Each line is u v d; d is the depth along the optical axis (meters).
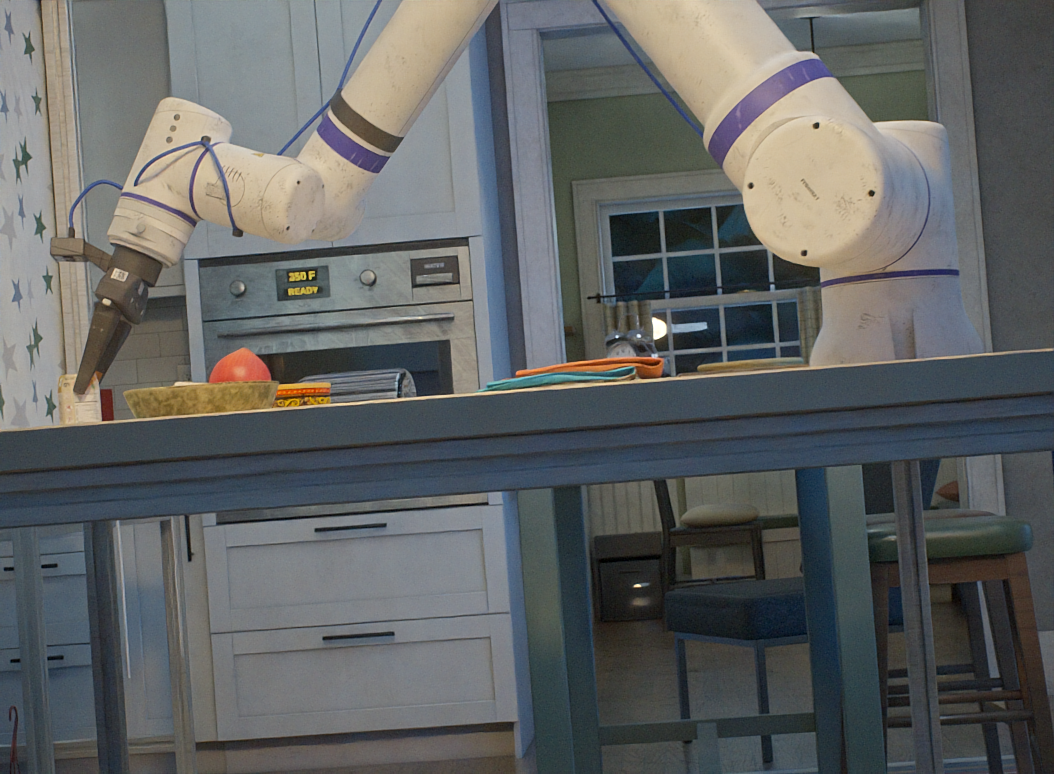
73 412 2.667
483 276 5.994
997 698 4.317
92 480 1.474
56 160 3.362
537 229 6.613
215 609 6.017
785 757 5.610
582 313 10.903
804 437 1.459
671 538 9.757
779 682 7.376
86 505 1.474
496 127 6.647
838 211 2.264
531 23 6.631
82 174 3.386
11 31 3.240
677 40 2.370
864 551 3.903
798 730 4.969
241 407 2.404
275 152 6.048
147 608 6.057
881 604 4.051
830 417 1.450
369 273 5.987
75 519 1.474
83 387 2.663
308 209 2.657
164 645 6.051
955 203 6.535
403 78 2.710
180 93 6.062
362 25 6.042
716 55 2.348
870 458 1.448
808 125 2.278
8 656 6.071
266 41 6.058
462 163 6.006
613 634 9.867
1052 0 6.549
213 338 6.037
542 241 6.611
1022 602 4.012
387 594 5.995
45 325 3.301
